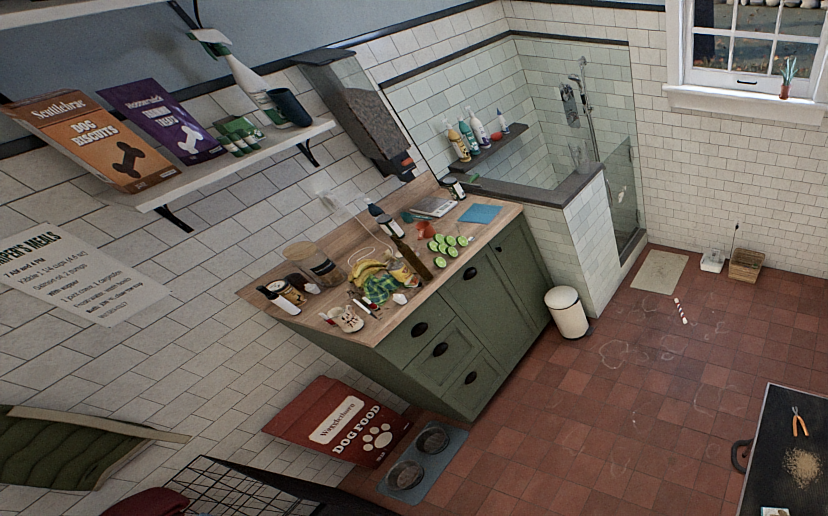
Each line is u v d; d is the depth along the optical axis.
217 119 1.188
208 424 1.378
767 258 2.933
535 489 1.919
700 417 2.175
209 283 1.276
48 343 1.015
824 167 2.215
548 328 2.599
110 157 0.966
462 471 1.977
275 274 1.427
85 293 1.044
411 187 1.836
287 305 1.368
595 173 2.038
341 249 1.619
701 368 2.390
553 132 2.595
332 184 1.533
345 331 1.336
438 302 1.595
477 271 1.766
